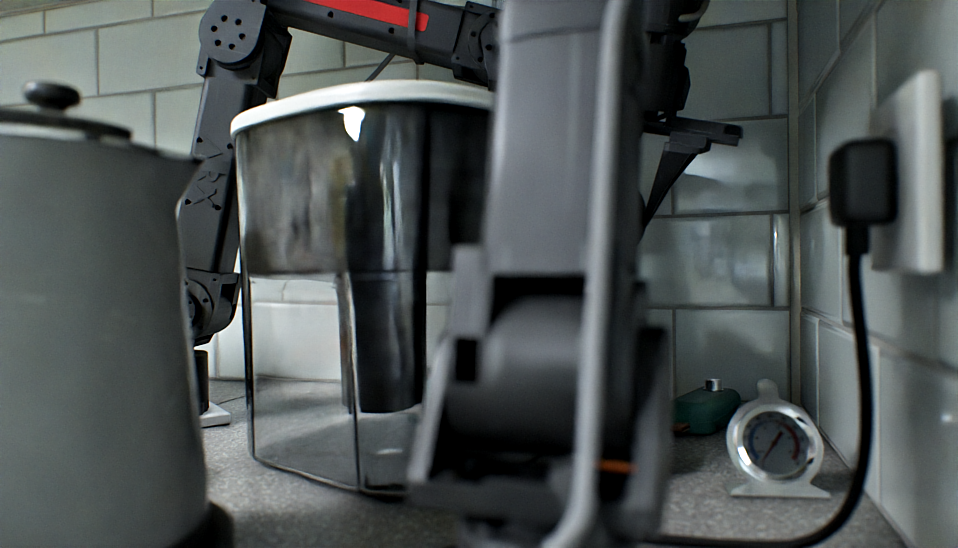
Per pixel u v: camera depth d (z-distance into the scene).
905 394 0.354
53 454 0.258
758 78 0.718
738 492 0.437
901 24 0.353
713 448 0.554
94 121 0.285
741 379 0.726
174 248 0.328
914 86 0.282
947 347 0.295
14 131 0.263
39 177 0.266
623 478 0.232
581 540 0.198
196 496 0.317
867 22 0.423
